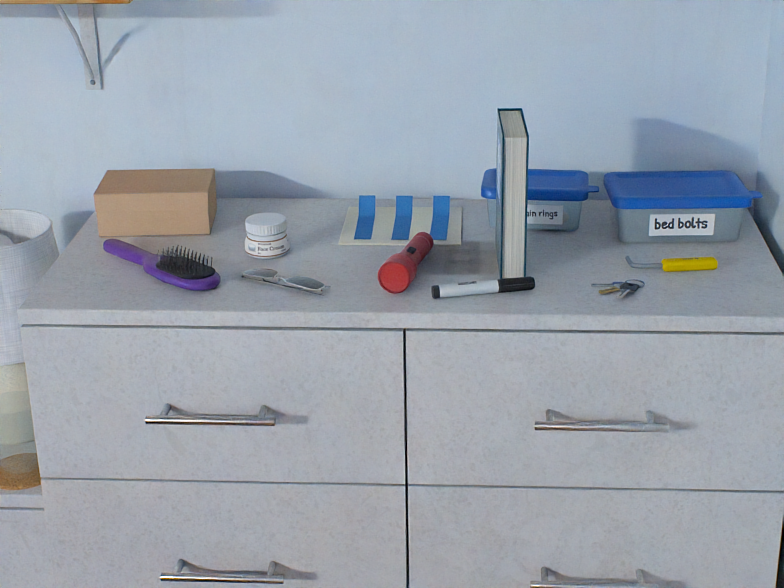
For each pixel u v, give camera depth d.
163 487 1.854
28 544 1.988
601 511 1.827
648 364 1.739
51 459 1.848
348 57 2.083
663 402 1.758
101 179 2.184
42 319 1.767
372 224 2.027
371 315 1.736
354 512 1.851
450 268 1.870
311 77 2.099
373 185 2.160
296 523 1.863
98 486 1.860
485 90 2.090
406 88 2.096
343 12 2.057
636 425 1.727
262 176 2.166
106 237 2.003
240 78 2.106
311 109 2.119
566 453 1.796
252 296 1.790
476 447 1.801
